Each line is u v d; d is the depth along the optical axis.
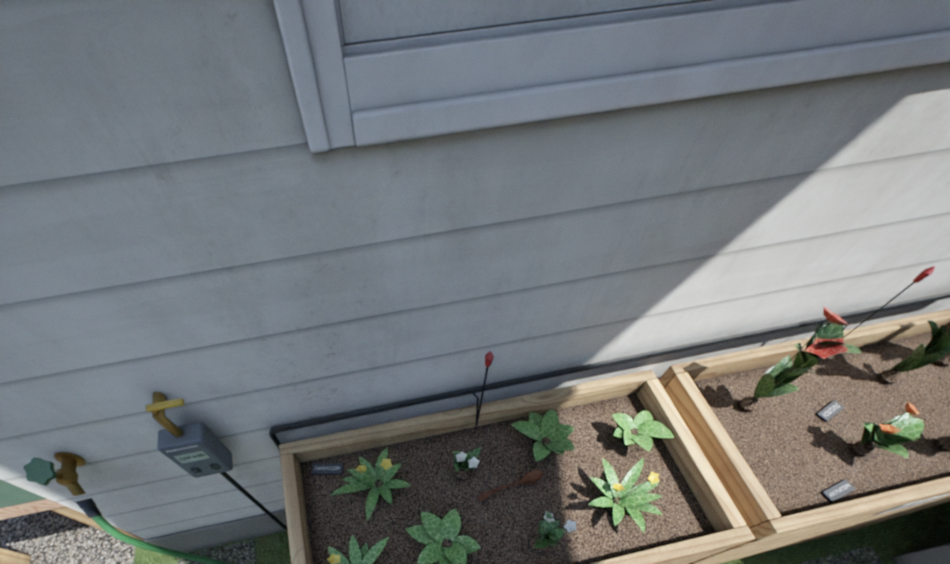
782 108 0.498
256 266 0.525
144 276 0.504
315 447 0.851
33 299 0.498
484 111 0.419
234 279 0.534
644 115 0.469
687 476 0.853
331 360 0.709
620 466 0.877
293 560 0.749
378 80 0.382
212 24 0.333
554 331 0.775
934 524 1.349
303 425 0.831
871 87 0.499
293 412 0.816
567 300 0.709
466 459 0.794
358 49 0.365
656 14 0.390
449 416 0.877
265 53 0.354
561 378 0.928
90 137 0.377
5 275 0.467
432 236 0.544
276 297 0.573
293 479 0.819
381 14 0.349
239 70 0.360
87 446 0.766
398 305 0.634
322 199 0.471
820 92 0.491
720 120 0.494
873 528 1.333
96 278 0.493
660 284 0.726
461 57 0.380
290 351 0.669
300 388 0.756
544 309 0.716
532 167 0.493
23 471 0.789
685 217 0.609
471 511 0.838
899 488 0.846
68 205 0.421
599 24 0.384
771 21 0.410
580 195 0.539
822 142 0.550
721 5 0.395
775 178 0.584
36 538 1.372
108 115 0.367
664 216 0.599
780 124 0.515
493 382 0.881
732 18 0.401
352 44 0.362
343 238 0.518
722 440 0.843
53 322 0.531
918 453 0.880
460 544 0.769
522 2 0.362
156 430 0.770
